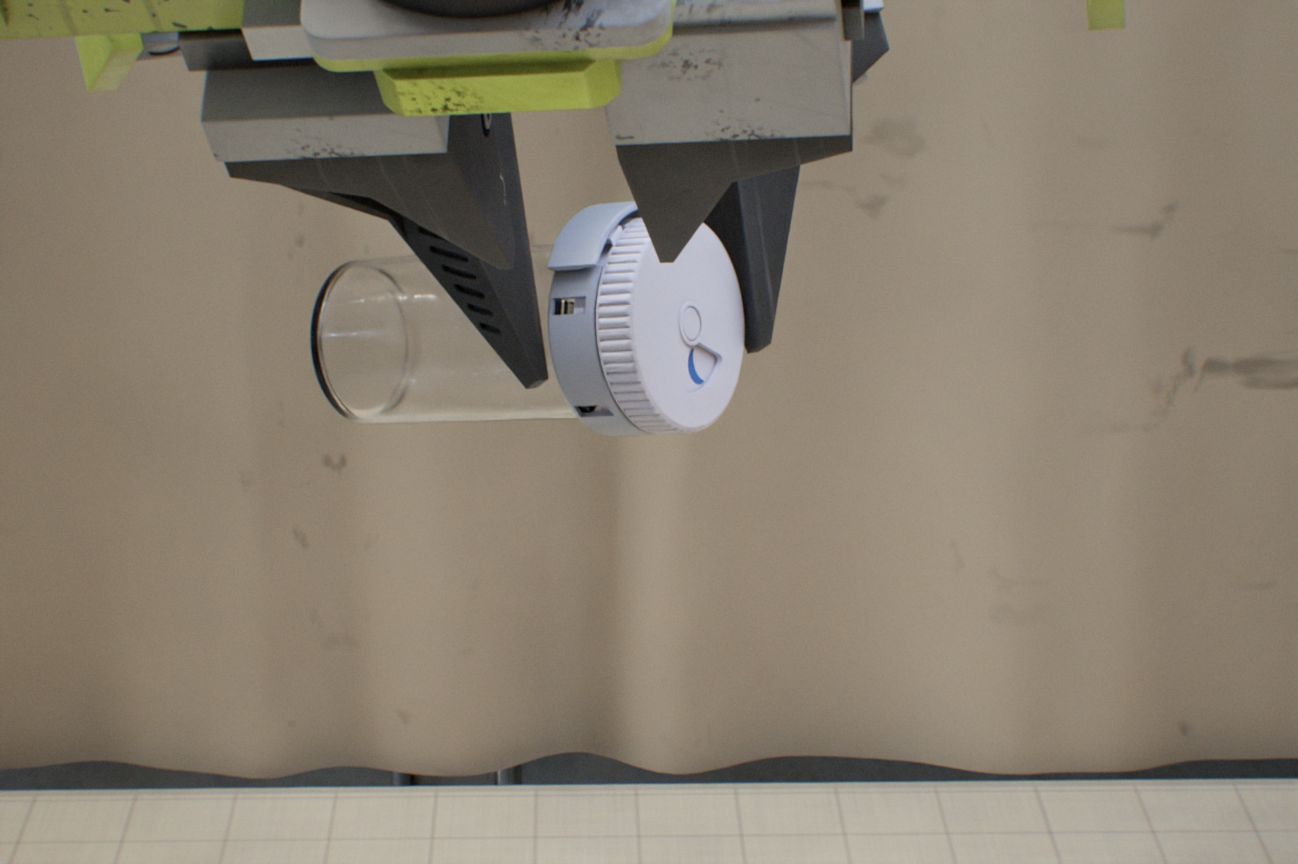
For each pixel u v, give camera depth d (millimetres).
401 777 1513
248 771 1202
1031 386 1163
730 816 1170
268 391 1162
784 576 1200
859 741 1218
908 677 1208
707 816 1170
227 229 1144
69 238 1155
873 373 1176
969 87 1138
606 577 1199
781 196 646
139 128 1137
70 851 1143
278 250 1149
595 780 1520
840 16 504
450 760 1202
